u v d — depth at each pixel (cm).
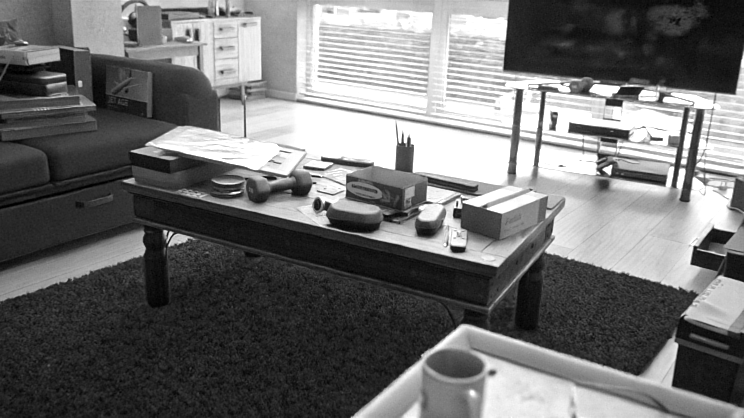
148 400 178.1
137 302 234.0
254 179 200.1
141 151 214.8
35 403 175.5
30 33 357.6
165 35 437.5
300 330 216.7
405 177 203.2
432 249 172.3
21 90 274.7
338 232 182.9
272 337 210.5
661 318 230.6
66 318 219.3
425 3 521.9
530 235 185.4
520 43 399.0
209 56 531.8
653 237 313.9
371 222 181.4
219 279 248.8
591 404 98.6
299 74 598.1
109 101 324.1
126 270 254.7
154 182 214.0
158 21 416.5
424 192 199.0
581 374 104.0
